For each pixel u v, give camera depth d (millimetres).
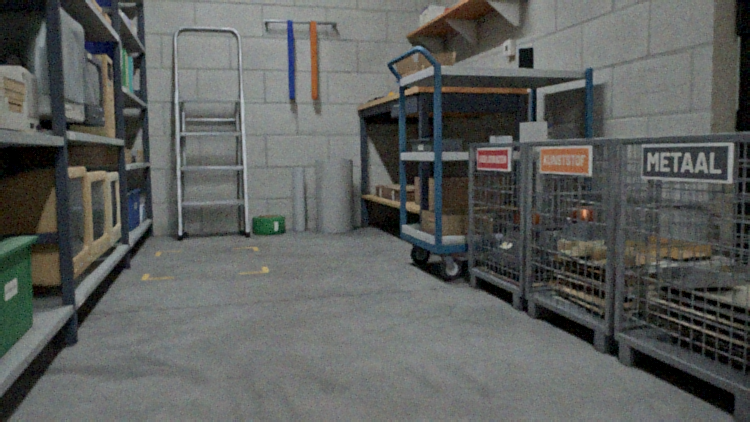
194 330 1882
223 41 4130
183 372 1518
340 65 4353
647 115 2379
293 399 1344
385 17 4413
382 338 1779
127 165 2955
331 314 2051
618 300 1542
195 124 4124
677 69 2214
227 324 1945
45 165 2833
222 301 2251
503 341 1735
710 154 1236
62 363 1591
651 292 1509
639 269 1556
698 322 1396
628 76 2477
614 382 1415
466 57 4034
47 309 1682
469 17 3780
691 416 1226
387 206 4528
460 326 1890
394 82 4468
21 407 1312
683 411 1251
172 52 4049
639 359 1518
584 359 1575
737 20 2038
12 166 2738
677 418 1218
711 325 1370
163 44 4031
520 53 2877
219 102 4156
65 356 1647
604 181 2655
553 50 3011
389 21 4423
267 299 2274
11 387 1427
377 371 1510
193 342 1761
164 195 4108
